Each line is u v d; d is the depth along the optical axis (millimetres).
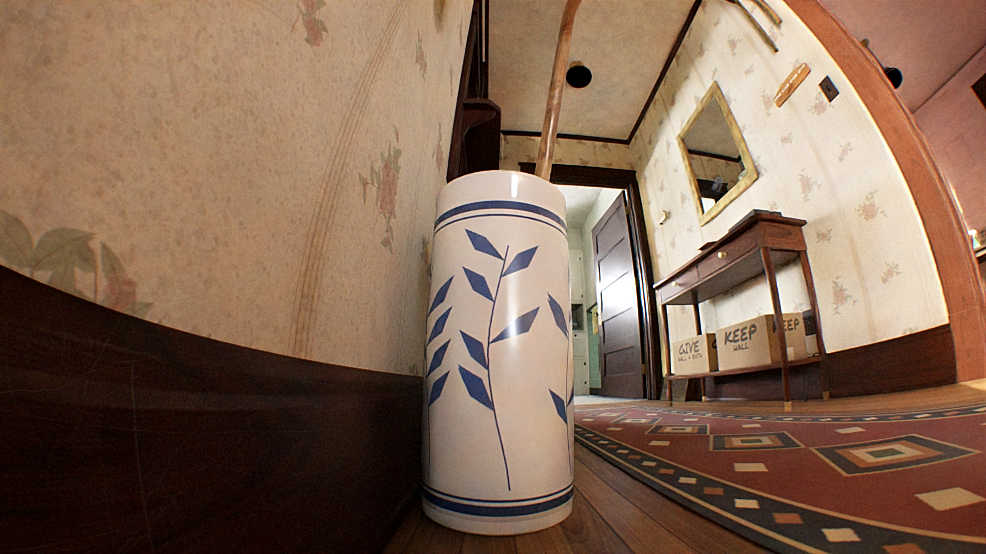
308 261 212
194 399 88
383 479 297
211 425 93
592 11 1923
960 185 1396
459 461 336
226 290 129
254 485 111
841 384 880
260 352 148
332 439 202
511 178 446
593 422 1324
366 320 329
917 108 1756
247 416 117
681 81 2120
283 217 178
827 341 999
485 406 350
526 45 2254
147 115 69
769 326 1078
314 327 221
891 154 660
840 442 395
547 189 469
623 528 305
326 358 237
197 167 103
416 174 526
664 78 2375
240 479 103
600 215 4339
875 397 663
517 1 1877
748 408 1177
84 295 51
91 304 52
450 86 800
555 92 485
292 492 141
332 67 210
